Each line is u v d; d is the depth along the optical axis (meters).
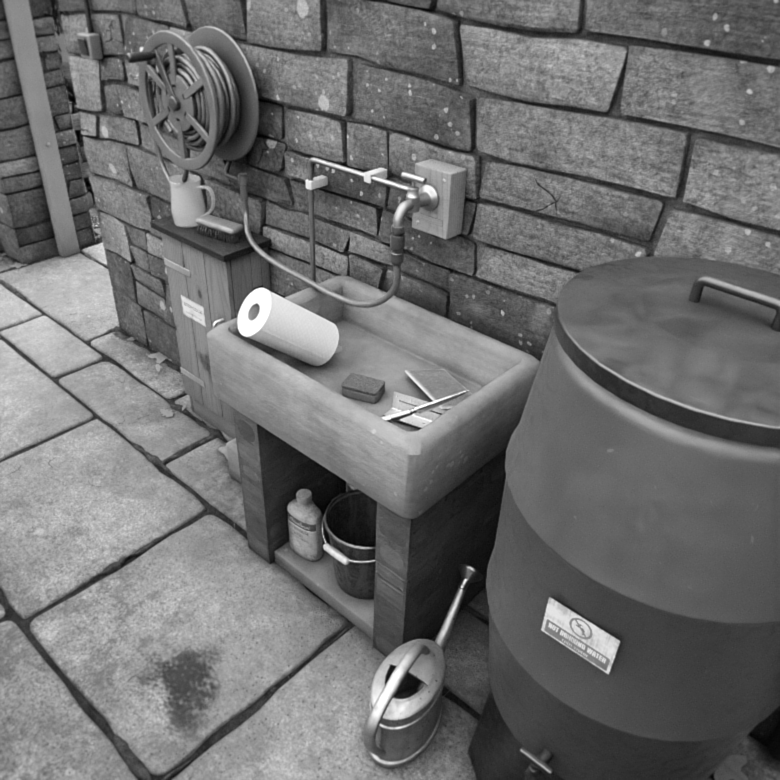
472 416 1.529
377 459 1.493
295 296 1.938
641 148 1.363
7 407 2.783
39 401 2.826
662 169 1.353
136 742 1.685
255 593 2.073
